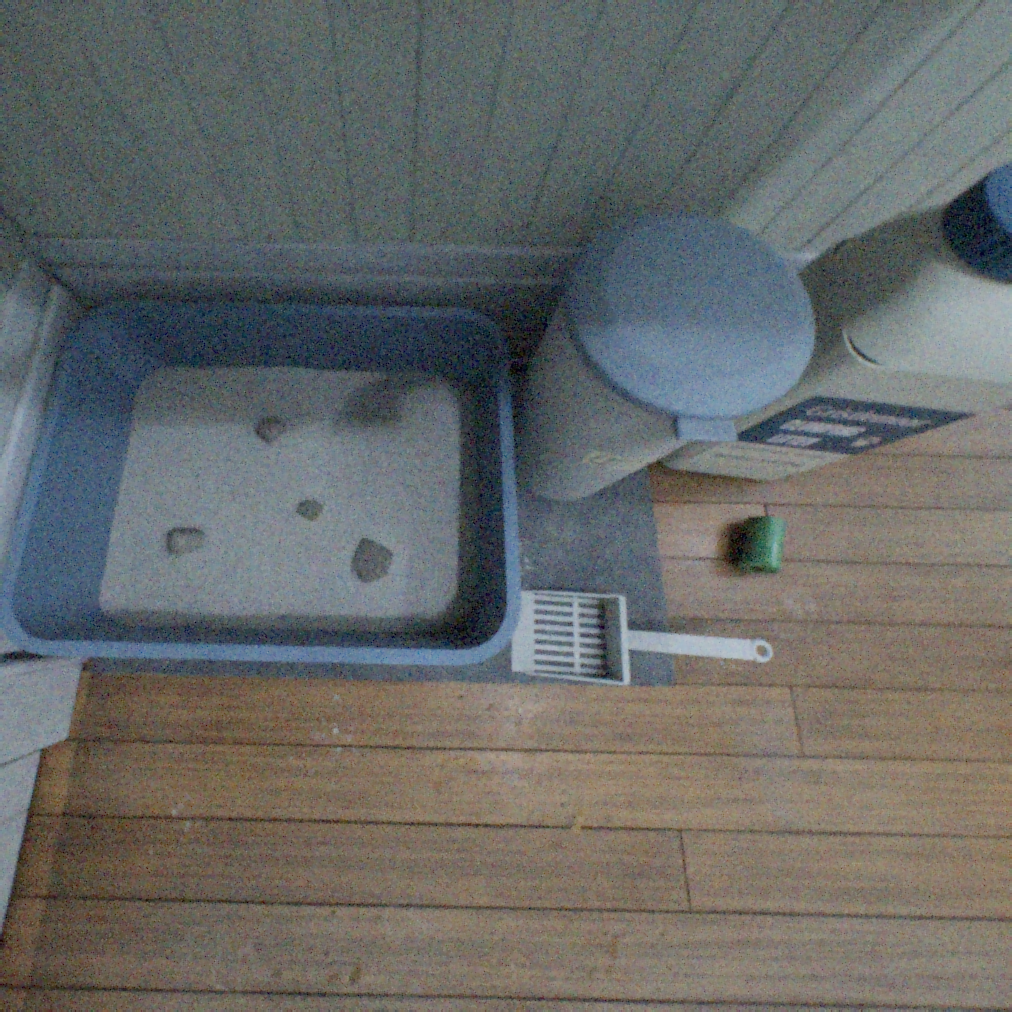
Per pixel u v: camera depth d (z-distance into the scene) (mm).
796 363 262
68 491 387
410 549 434
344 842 413
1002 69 257
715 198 341
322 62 261
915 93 270
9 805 387
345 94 277
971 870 412
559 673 448
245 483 452
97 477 420
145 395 473
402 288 427
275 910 399
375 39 250
